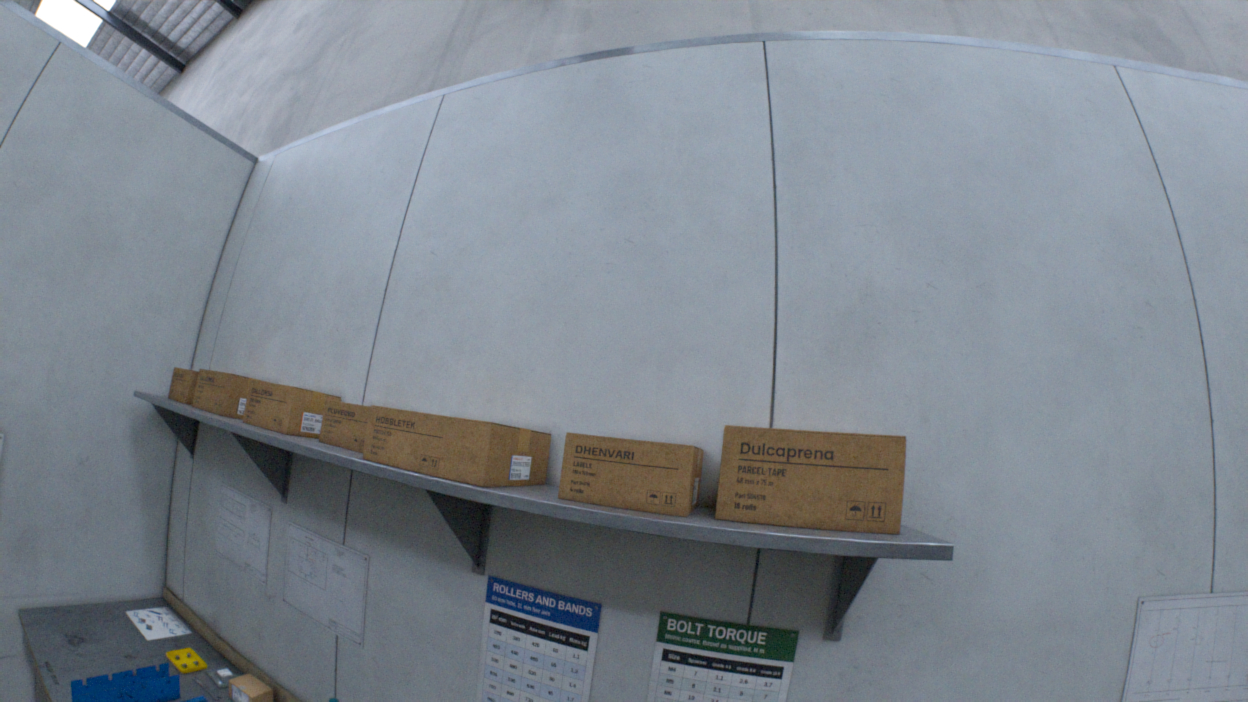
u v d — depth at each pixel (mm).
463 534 1005
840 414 878
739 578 871
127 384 1482
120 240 1401
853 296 918
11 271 976
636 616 921
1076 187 756
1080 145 762
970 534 727
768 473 713
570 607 969
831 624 782
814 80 1057
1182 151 635
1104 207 720
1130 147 702
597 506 754
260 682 1164
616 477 774
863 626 761
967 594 699
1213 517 493
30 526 1030
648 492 752
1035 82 830
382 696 1074
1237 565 442
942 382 814
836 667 757
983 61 895
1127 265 679
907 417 827
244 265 1781
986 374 781
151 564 1528
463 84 1511
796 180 1018
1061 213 765
